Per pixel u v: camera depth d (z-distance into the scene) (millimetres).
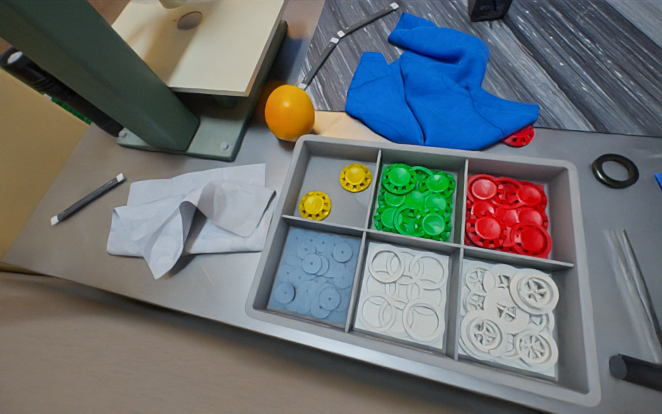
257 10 363
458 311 230
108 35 252
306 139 316
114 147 408
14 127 394
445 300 258
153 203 326
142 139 360
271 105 312
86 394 132
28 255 355
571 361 217
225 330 358
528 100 336
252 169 353
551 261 234
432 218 282
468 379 239
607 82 330
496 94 346
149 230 314
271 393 185
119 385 148
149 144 371
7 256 359
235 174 353
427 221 282
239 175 352
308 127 330
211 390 168
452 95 335
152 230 316
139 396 141
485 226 264
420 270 271
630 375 212
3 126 383
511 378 205
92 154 409
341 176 324
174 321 341
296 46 437
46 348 174
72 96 342
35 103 412
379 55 394
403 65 363
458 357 241
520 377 205
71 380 142
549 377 228
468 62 333
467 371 210
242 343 308
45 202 386
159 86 311
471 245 272
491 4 374
